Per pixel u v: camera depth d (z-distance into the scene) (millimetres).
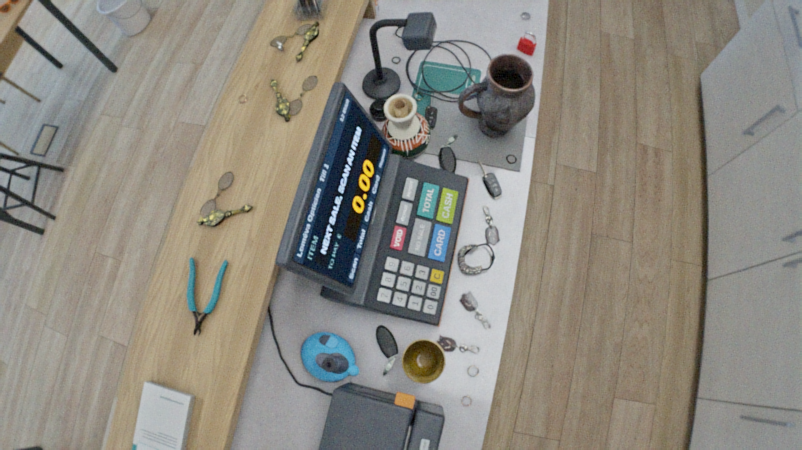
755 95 1370
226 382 658
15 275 1956
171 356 678
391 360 795
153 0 2473
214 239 736
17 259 1985
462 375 786
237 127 803
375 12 1051
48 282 1923
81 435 1669
